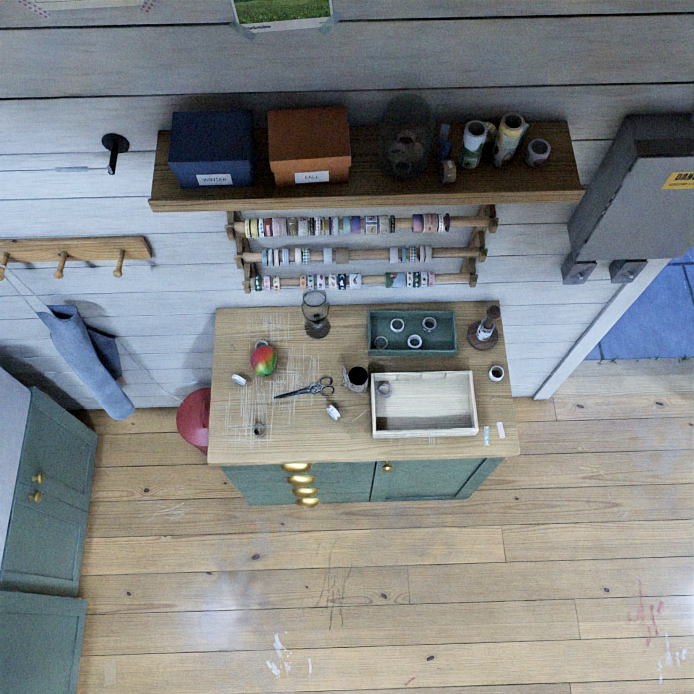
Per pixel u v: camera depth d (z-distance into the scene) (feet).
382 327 5.943
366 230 4.474
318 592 7.752
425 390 5.700
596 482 8.273
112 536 8.016
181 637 7.556
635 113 3.883
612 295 6.066
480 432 5.564
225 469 6.054
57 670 6.694
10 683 5.761
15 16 3.149
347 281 5.196
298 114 3.608
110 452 8.440
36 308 5.956
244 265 5.260
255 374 5.780
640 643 7.524
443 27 3.282
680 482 8.272
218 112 3.614
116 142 3.954
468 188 3.706
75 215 4.654
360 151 3.814
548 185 3.714
